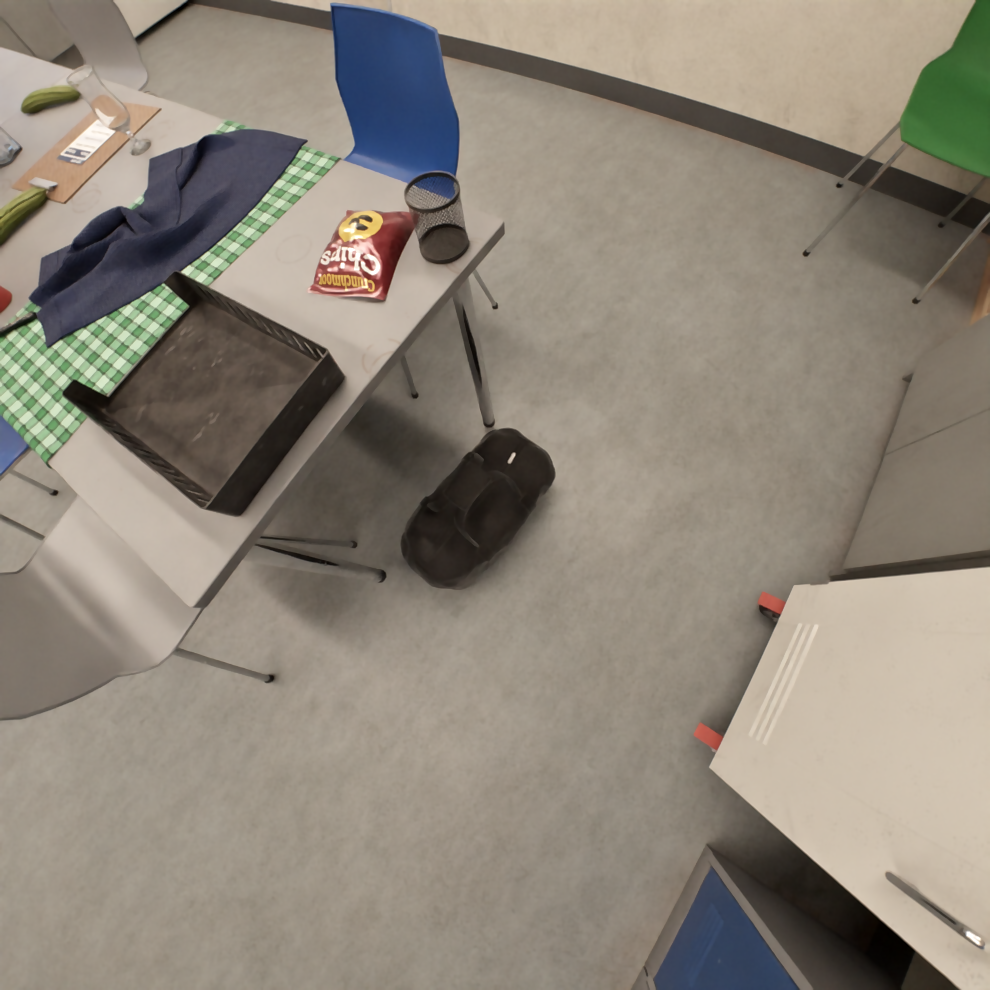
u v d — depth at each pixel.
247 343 0.604
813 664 0.757
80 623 0.753
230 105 2.105
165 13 2.512
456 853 0.972
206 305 0.638
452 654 1.125
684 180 1.617
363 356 0.581
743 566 1.130
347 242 0.600
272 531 1.284
